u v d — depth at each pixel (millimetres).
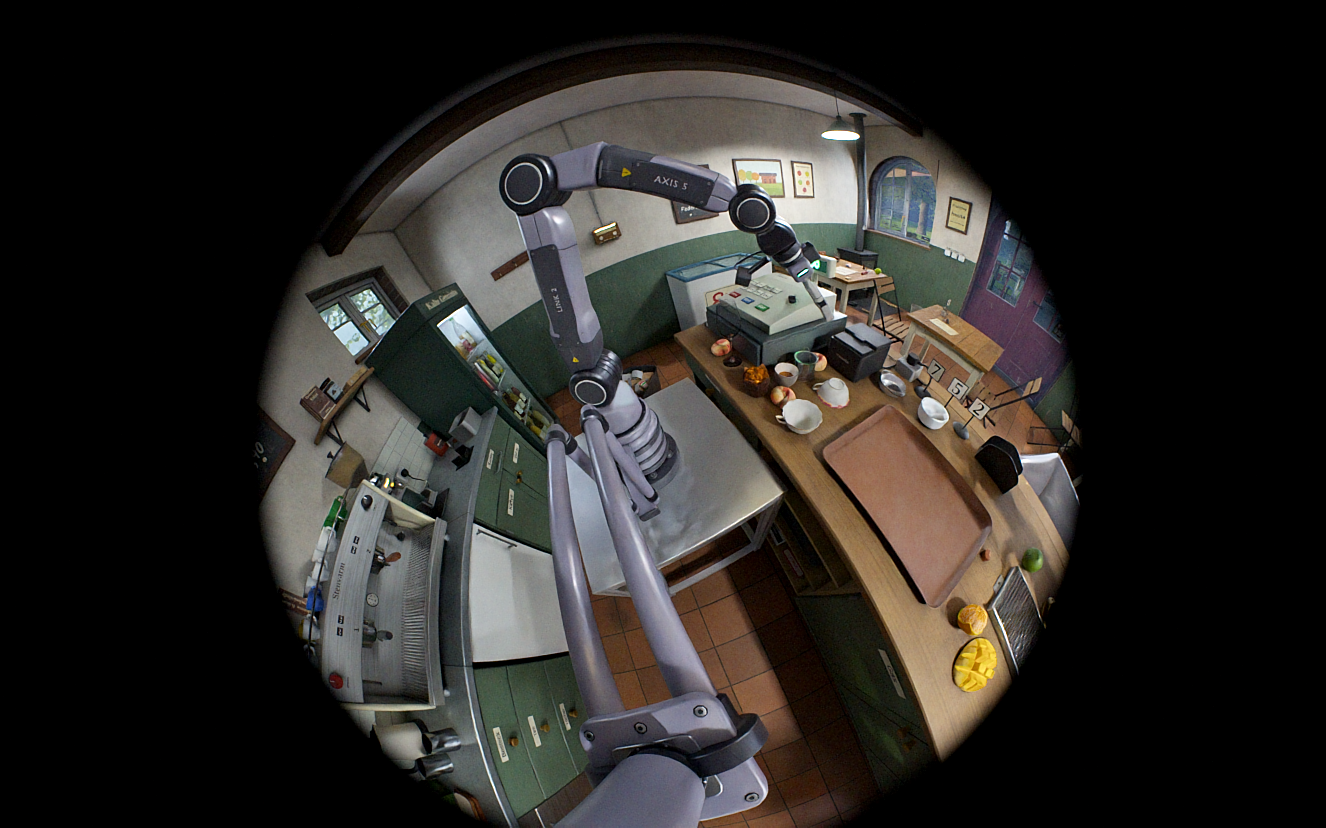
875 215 1720
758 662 866
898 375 563
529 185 144
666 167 147
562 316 312
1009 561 160
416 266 1080
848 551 371
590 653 83
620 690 909
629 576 104
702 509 596
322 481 355
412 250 951
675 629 84
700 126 968
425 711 255
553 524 141
